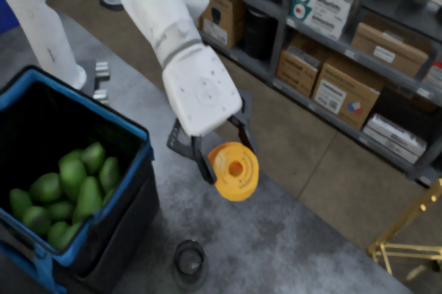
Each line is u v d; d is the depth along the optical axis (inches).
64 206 24.90
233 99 16.79
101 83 37.22
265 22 84.30
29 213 22.42
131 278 24.09
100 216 16.36
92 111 22.55
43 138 25.83
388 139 74.13
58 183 24.02
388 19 77.76
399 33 64.19
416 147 70.27
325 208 69.09
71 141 28.74
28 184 25.76
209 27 98.10
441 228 67.71
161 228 26.67
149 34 16.77
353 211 69.03
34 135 24.88
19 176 24.68
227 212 27.93
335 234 27.23
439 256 59.33
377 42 64.31
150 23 16.36
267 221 27.61
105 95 34.32
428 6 81.86
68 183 23.31
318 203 69.76
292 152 78.15
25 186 25.54
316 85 80.73
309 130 82.99
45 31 28.65
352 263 25.76
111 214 18.50
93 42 42.01
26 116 23.63
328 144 80.40
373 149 77.79
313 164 76.25
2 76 37.00
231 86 16.94
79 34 42.94
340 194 71.50
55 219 24.82
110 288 22.62
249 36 88.99
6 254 21.12
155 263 24.88
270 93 90.97
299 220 27.84
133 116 34.30
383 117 75.04
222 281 24.33
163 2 16.04
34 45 29.49
